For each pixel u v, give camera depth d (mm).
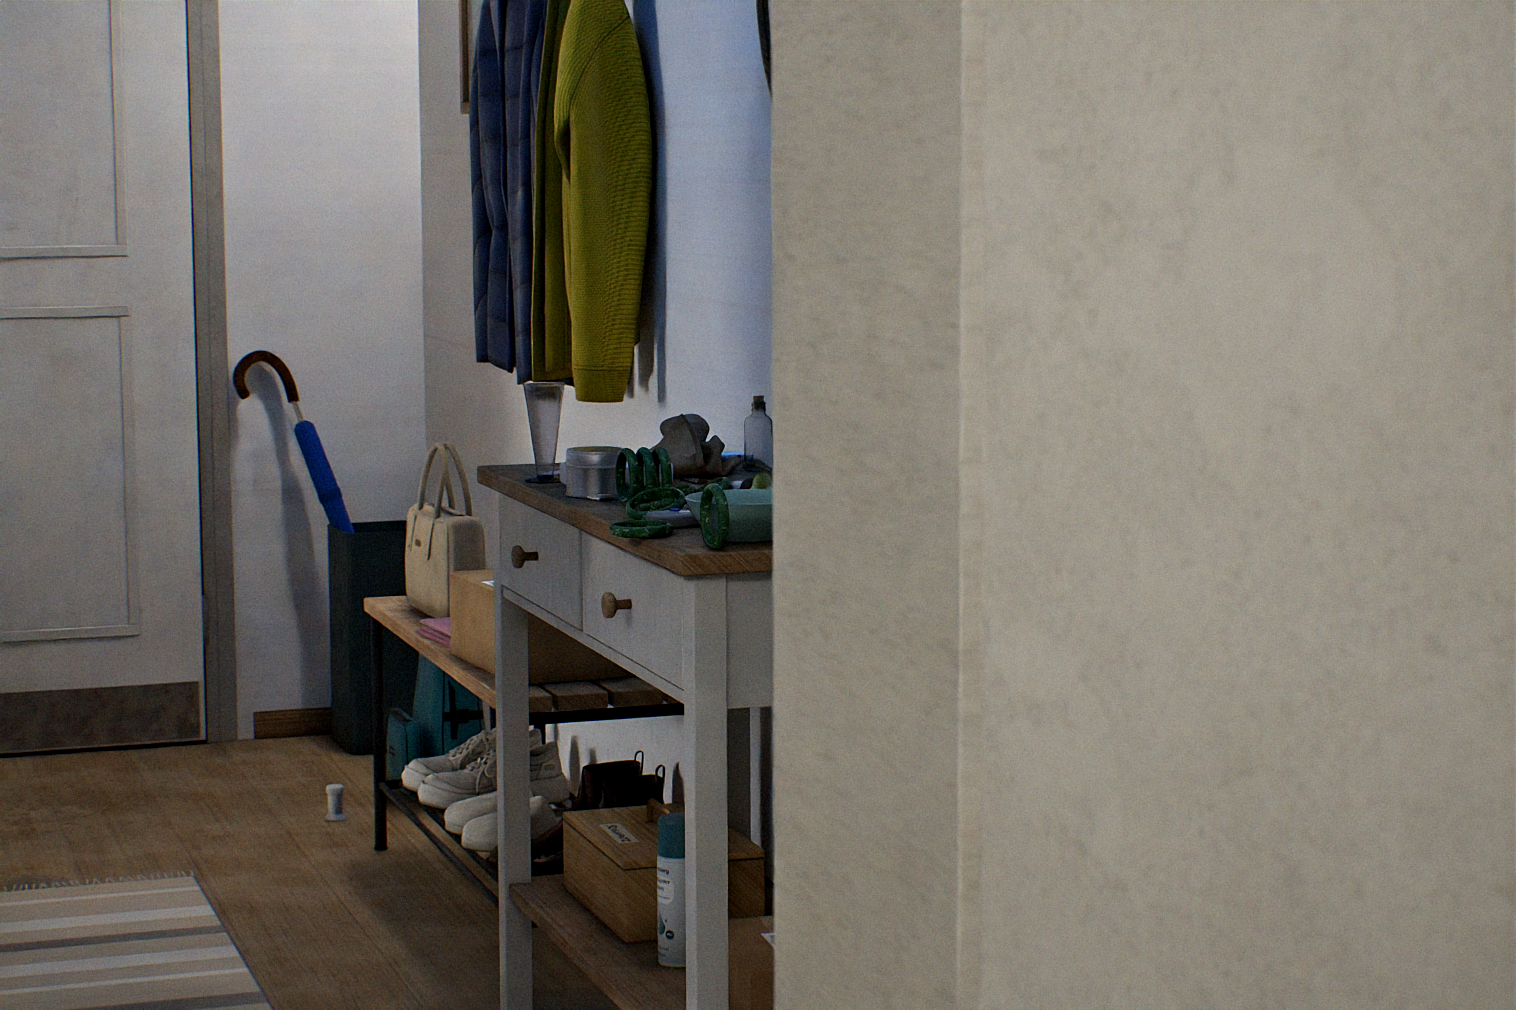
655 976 3523
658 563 3141
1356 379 893
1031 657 1045
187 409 5942
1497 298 841
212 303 5948
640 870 3667
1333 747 913
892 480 1192
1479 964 865
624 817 3903
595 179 4400
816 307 1270
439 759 4995
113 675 5956
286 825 5301
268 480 6039
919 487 1165
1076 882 1031
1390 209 875
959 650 1133
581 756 5033
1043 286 1024
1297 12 904
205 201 5920
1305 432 914
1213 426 951
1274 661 933
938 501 1146
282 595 6077
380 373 6090
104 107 5820
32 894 4795
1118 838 1009
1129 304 984
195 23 5873
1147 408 979
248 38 5922
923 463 1159
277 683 6095
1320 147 899
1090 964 1027
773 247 1322
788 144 1296
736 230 4101
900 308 1176
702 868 3125
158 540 5954
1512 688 846
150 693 5983
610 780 4371
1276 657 933
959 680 1134
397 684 5928
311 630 6105
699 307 4280
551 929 3757
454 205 5783
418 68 6042
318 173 6000
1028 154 1026
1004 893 1069
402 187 6060
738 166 4080
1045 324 1024
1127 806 1003
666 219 4419
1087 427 1008
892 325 1185
